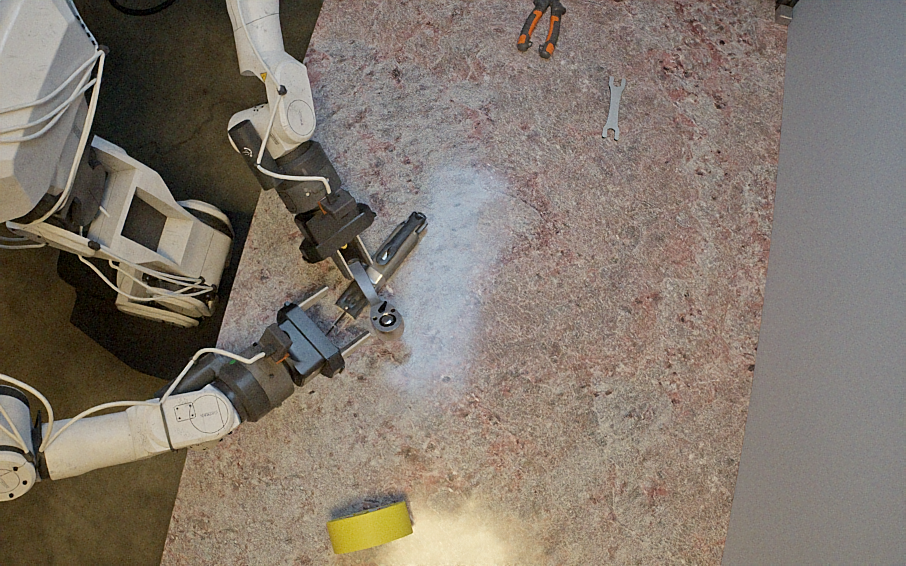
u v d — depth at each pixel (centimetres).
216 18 212.8
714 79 130.2
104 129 205.0
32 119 67.8
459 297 121.1
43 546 181.1
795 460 96.8
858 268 90.5
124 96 207.2
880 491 74.3
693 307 121.5
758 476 107.7
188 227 124.6
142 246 113.2
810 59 119.2
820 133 110.4
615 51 130.9
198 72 209.0
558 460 116.1
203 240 128.5
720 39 132.0
